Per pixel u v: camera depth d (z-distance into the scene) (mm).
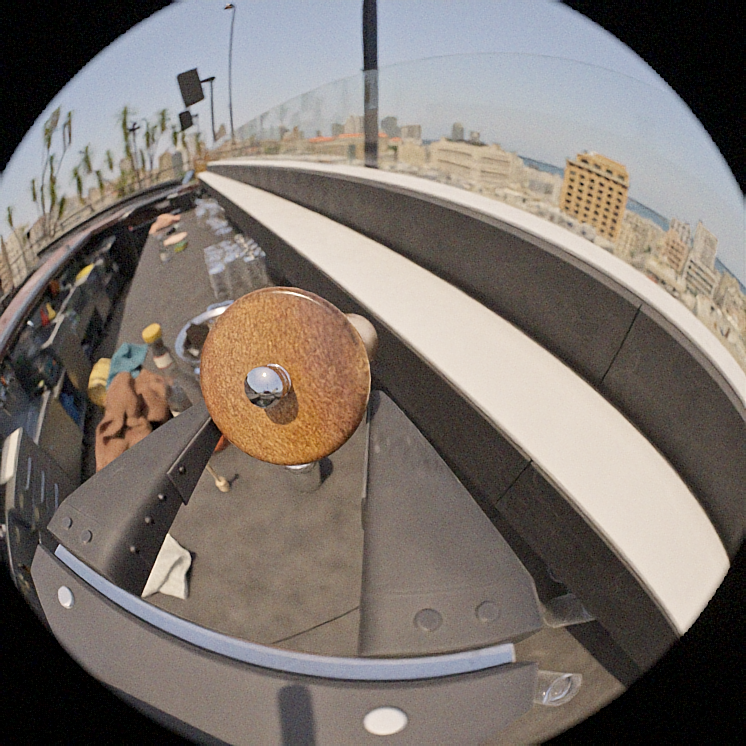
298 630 343
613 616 139
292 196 853
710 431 139
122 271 3376
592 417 246
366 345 201
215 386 88
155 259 1508
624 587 134
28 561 336
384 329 364
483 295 395
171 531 446
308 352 85
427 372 318
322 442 89
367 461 78
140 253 3452
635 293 225
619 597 137
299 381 86
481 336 337
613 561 150
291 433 89
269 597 383
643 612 103
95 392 1615
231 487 534
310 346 85
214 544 443
